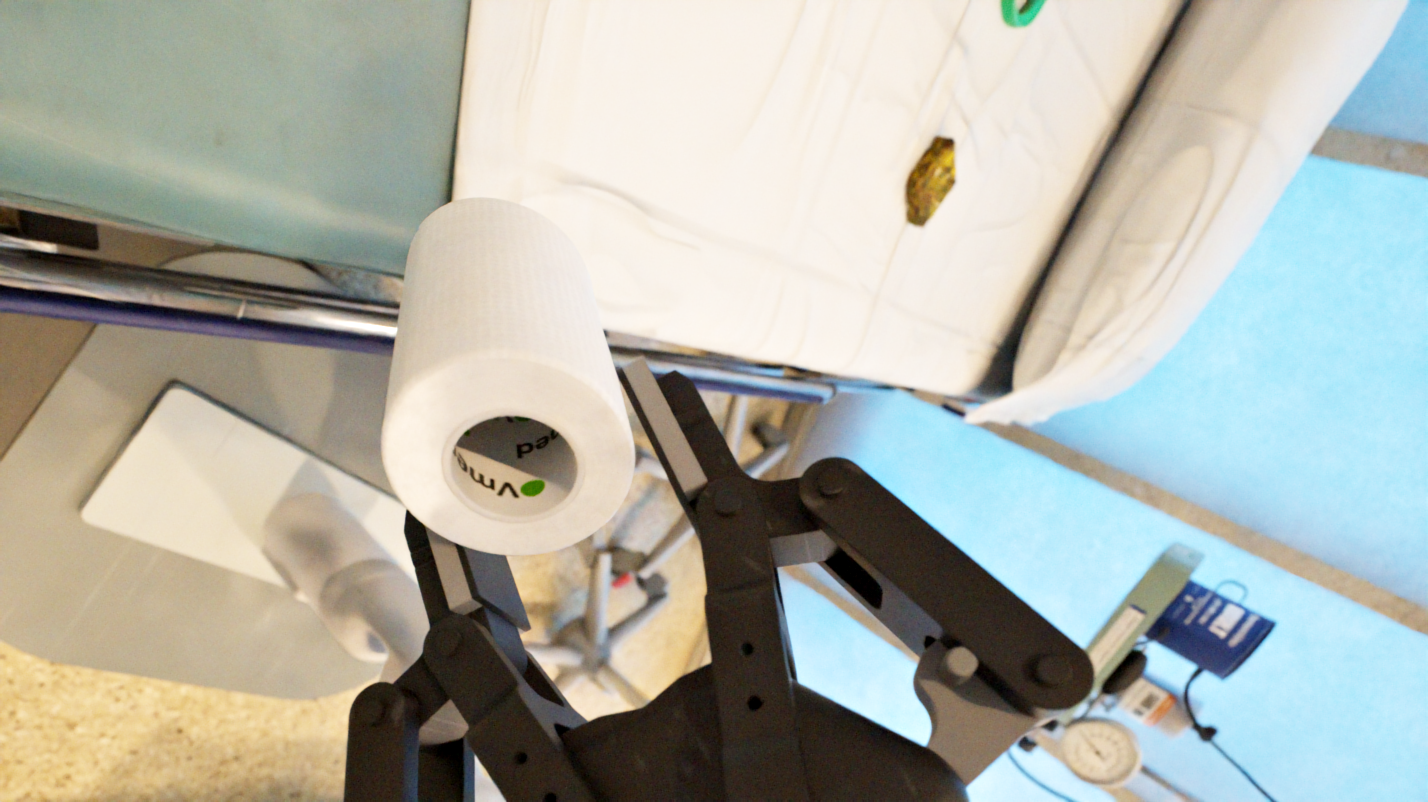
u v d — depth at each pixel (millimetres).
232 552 675
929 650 110
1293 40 635
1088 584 1407
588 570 1584
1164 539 1300
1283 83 656
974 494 1521
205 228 271
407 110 281
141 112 229
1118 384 966
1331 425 1113
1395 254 1026
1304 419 1133
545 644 1454
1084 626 1429
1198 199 713
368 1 253
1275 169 740
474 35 280
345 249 305
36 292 327
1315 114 725
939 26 466
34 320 574
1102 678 981
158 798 1126
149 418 562
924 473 1588
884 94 467
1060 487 1401
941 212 602
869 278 583
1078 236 777
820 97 429
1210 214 727
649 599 1686
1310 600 1178
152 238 560
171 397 564
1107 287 766
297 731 1251
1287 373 1135
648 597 1727
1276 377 1145
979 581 104
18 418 533
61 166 227
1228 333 1174
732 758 97
